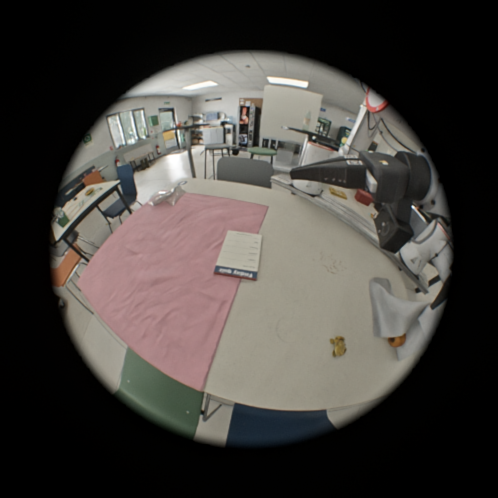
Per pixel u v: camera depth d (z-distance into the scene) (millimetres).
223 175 797
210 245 352
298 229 420
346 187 111
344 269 331
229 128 4469
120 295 231
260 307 260
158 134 3229
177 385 294
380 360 163
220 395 145
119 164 2340
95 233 1264
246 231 395
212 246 350
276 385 163
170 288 266
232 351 202
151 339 190
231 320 239
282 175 660
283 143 4713
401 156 62
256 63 1049
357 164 90
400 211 97
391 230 111
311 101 1172
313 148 392
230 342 212
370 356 176
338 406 115
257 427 175
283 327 236
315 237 403
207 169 2657
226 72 1465
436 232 179
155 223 396
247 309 256
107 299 215
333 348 203
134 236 353
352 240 414
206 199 497
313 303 269
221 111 3985
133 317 208
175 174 2496
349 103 1955
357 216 483
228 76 1720
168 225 392
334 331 227
